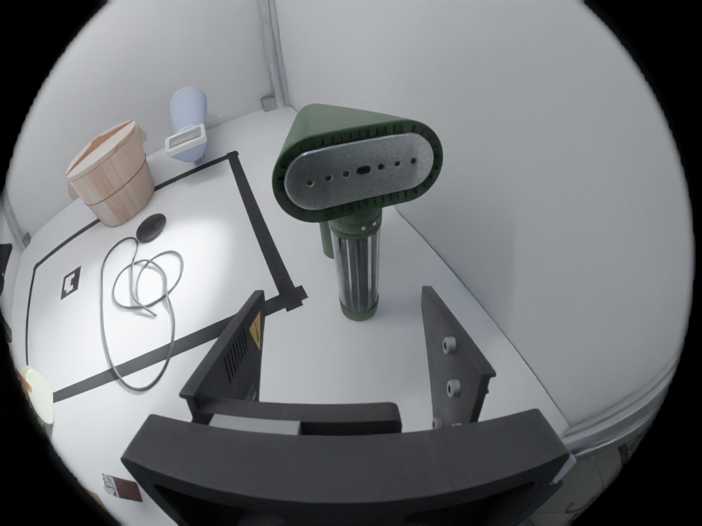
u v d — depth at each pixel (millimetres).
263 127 756
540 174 224
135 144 500
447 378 100
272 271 448
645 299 145
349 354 362
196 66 646
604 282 190
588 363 225
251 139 717
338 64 468
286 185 198
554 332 269
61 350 355
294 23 542
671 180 89
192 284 441
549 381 293
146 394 325
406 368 345
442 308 116
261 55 716
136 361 356
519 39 168
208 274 452
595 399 216
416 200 446
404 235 478
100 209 499
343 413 69
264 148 679
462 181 332
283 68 743
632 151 123
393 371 344
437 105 309
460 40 226
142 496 221
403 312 394
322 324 390
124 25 414
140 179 546
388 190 221
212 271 456
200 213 548
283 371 351
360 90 447
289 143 191
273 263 458
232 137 738
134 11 398
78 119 523
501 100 225
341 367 352
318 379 344
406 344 365
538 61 166
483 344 354
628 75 87
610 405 191
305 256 463
